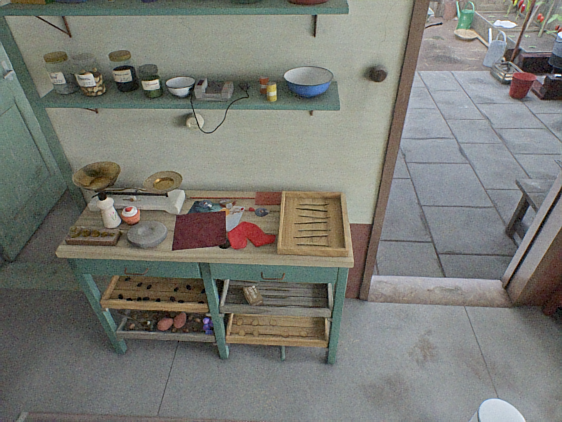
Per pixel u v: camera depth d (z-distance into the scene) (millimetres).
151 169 1782
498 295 2271
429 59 5319
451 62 5212
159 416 1806
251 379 1930
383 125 1564
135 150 1720
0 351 2081
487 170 3266
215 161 1730
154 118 1612
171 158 1735
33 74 1523
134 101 1359
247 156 1702
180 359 2020
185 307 1752
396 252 2567
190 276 1576
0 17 1381
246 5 1148
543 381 1893
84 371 1983
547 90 4187
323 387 1891
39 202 2838
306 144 1643
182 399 1863
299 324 1984
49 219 2905
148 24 1374
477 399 1833
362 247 2016
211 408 1828
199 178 1797
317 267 1491
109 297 1834
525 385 1879
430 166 3331
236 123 1601
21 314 2259
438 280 2365
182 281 1898
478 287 2318
